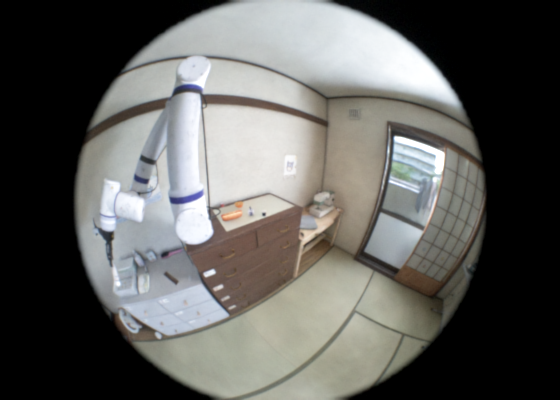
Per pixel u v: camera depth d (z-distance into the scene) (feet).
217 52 1.336
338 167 5.690
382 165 4.035
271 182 4.406
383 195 4.554
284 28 0.786
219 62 1.693
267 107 3.197
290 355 1.893
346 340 2.095
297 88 3.599
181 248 2.843
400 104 2.392
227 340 2.190
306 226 4.497
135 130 1.184
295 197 5.518
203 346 1.670
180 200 1.196
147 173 1.153
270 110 3.372
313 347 2.111
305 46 1.397
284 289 4.460
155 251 2.273
